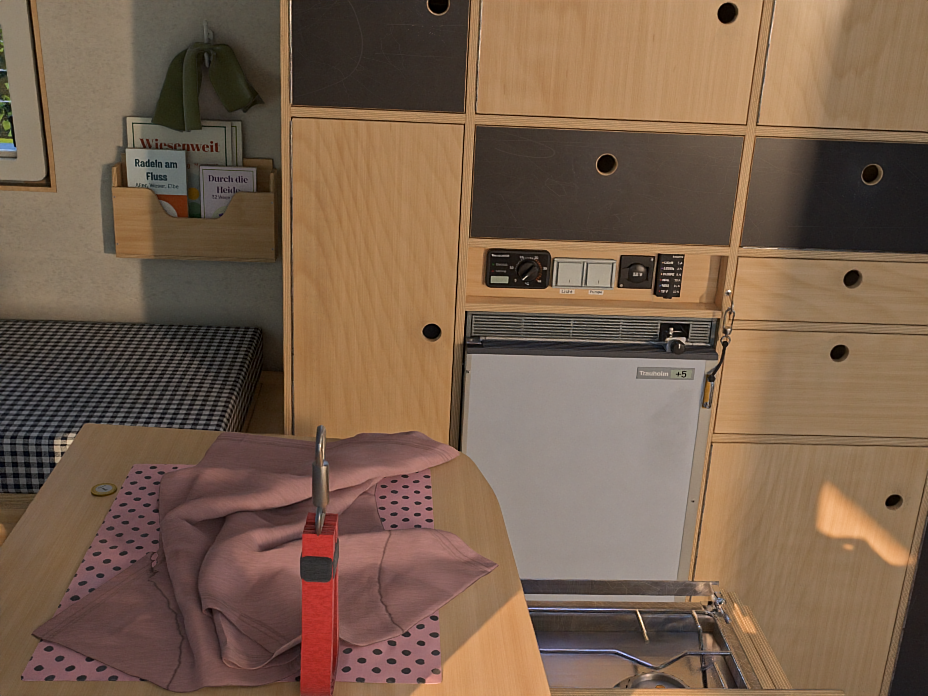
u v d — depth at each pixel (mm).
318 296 1785
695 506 1926
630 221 1771
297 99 1673
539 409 1845
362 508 984
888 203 1786
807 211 1782
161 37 2147
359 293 1787
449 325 1815
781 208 1778
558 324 1830
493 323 1822
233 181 2222
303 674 719
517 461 1876
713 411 1899
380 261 1770
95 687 739
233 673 747
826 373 1886
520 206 1751
